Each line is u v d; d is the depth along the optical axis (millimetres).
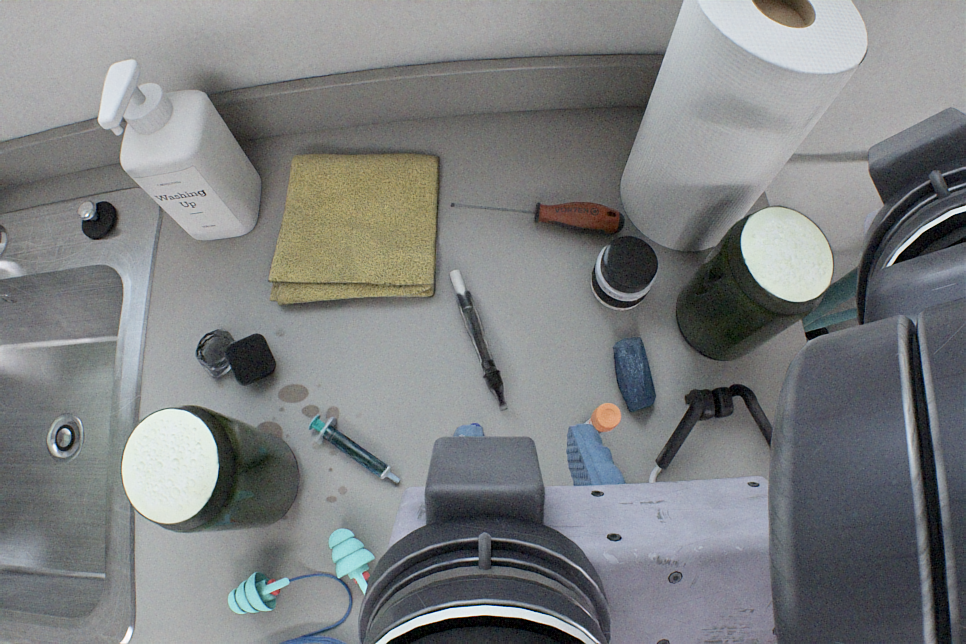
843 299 548
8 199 501
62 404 593
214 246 474
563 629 109
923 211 106
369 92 470
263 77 455
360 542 379
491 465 152
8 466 566
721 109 304
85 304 538
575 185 489
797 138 316
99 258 470
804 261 312
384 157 482
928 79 486
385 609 124
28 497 554
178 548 390
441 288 458
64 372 606
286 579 364
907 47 444
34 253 474
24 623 360
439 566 127
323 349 442
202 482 276
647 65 462
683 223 425
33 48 363
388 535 396
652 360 437
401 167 476
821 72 254
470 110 508
